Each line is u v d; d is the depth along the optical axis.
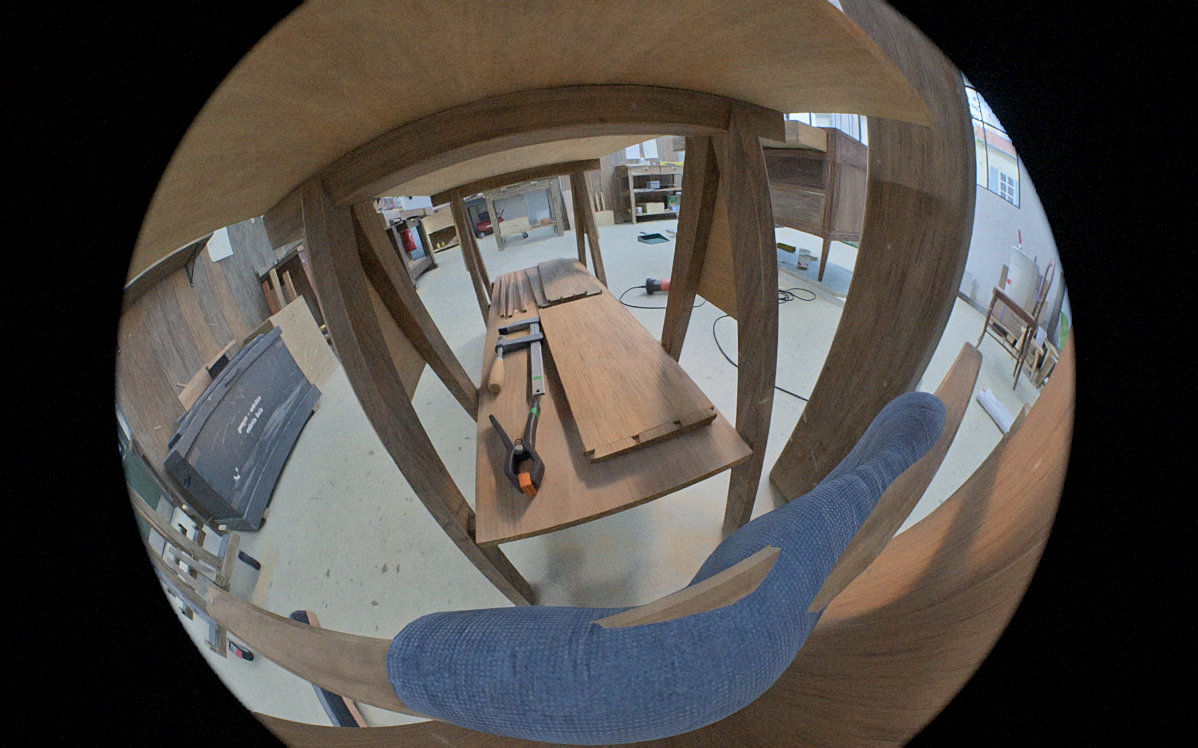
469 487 0.644
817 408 0.380
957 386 0.071
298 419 0.868
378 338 0.233
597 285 0.828
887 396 0.242
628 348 0.513
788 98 0.142
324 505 0.592
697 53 0.097
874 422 0.101
